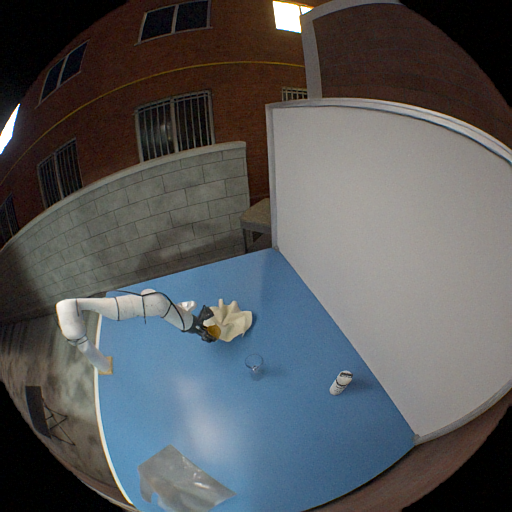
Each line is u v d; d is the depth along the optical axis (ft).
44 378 3.177
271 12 5.320
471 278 0.997
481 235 0.846
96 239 5.879
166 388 2.468
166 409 2.176
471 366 0.873
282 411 2.239
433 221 1.326
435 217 1.294
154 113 8.380
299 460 1.582
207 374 2.729
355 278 2.640
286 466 1.520
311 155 2.794
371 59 1.483
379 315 2.284
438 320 1.391
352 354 2.839
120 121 7.480
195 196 6.608
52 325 5.600
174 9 3.357
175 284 4.306
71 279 6.044
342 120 1.945
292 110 2.773
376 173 1.819
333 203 2.691
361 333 2.703
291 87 9.517
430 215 1.343
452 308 1.219
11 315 4.227
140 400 2.211
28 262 4.445
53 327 5.526
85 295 6.684
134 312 1.802
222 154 6.151
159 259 7.309
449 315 1.254
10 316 4.159
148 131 8.862
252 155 11.492
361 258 2.439
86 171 8.026
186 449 1.680
